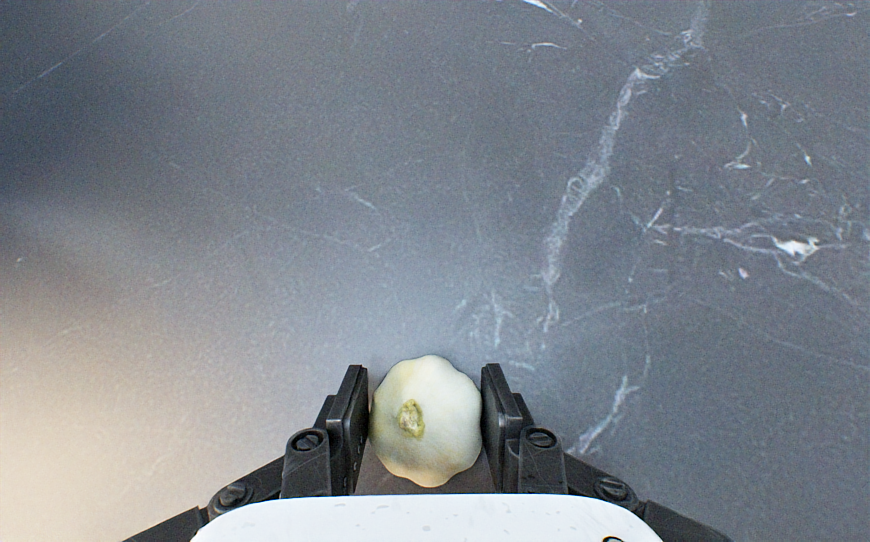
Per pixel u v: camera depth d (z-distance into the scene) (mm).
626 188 194
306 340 179
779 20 222
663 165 197
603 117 208
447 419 134
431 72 224
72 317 189
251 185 207
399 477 159
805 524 147
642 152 200
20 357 184
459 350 174
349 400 127
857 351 165
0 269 199
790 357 165
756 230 184
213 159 213
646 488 153
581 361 169
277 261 192
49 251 201
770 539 146
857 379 161
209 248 196
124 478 165
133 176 213
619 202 192
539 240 188
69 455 169
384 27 237
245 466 163
